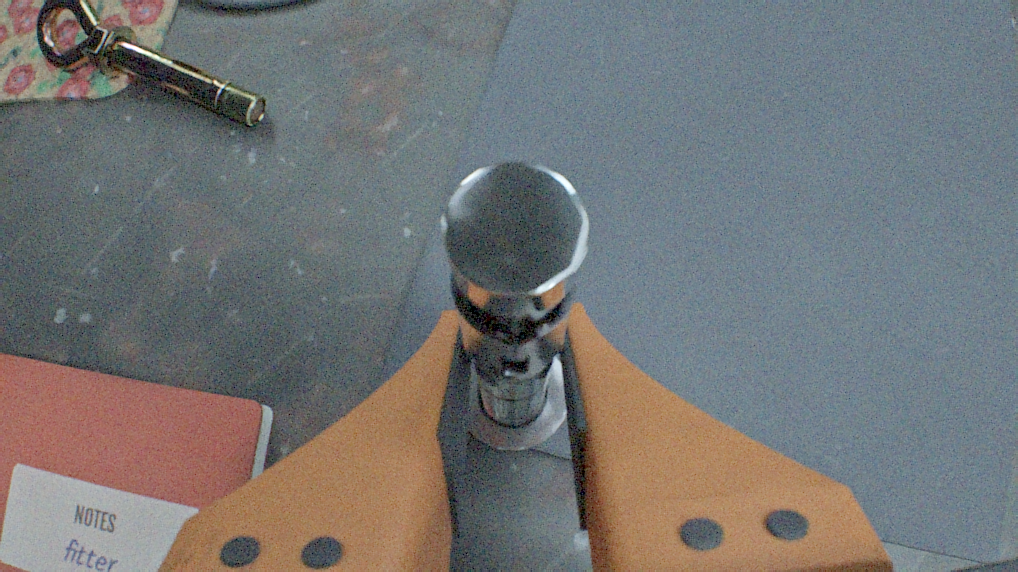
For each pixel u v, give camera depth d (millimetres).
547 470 202
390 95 239
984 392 204
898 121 234
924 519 193
